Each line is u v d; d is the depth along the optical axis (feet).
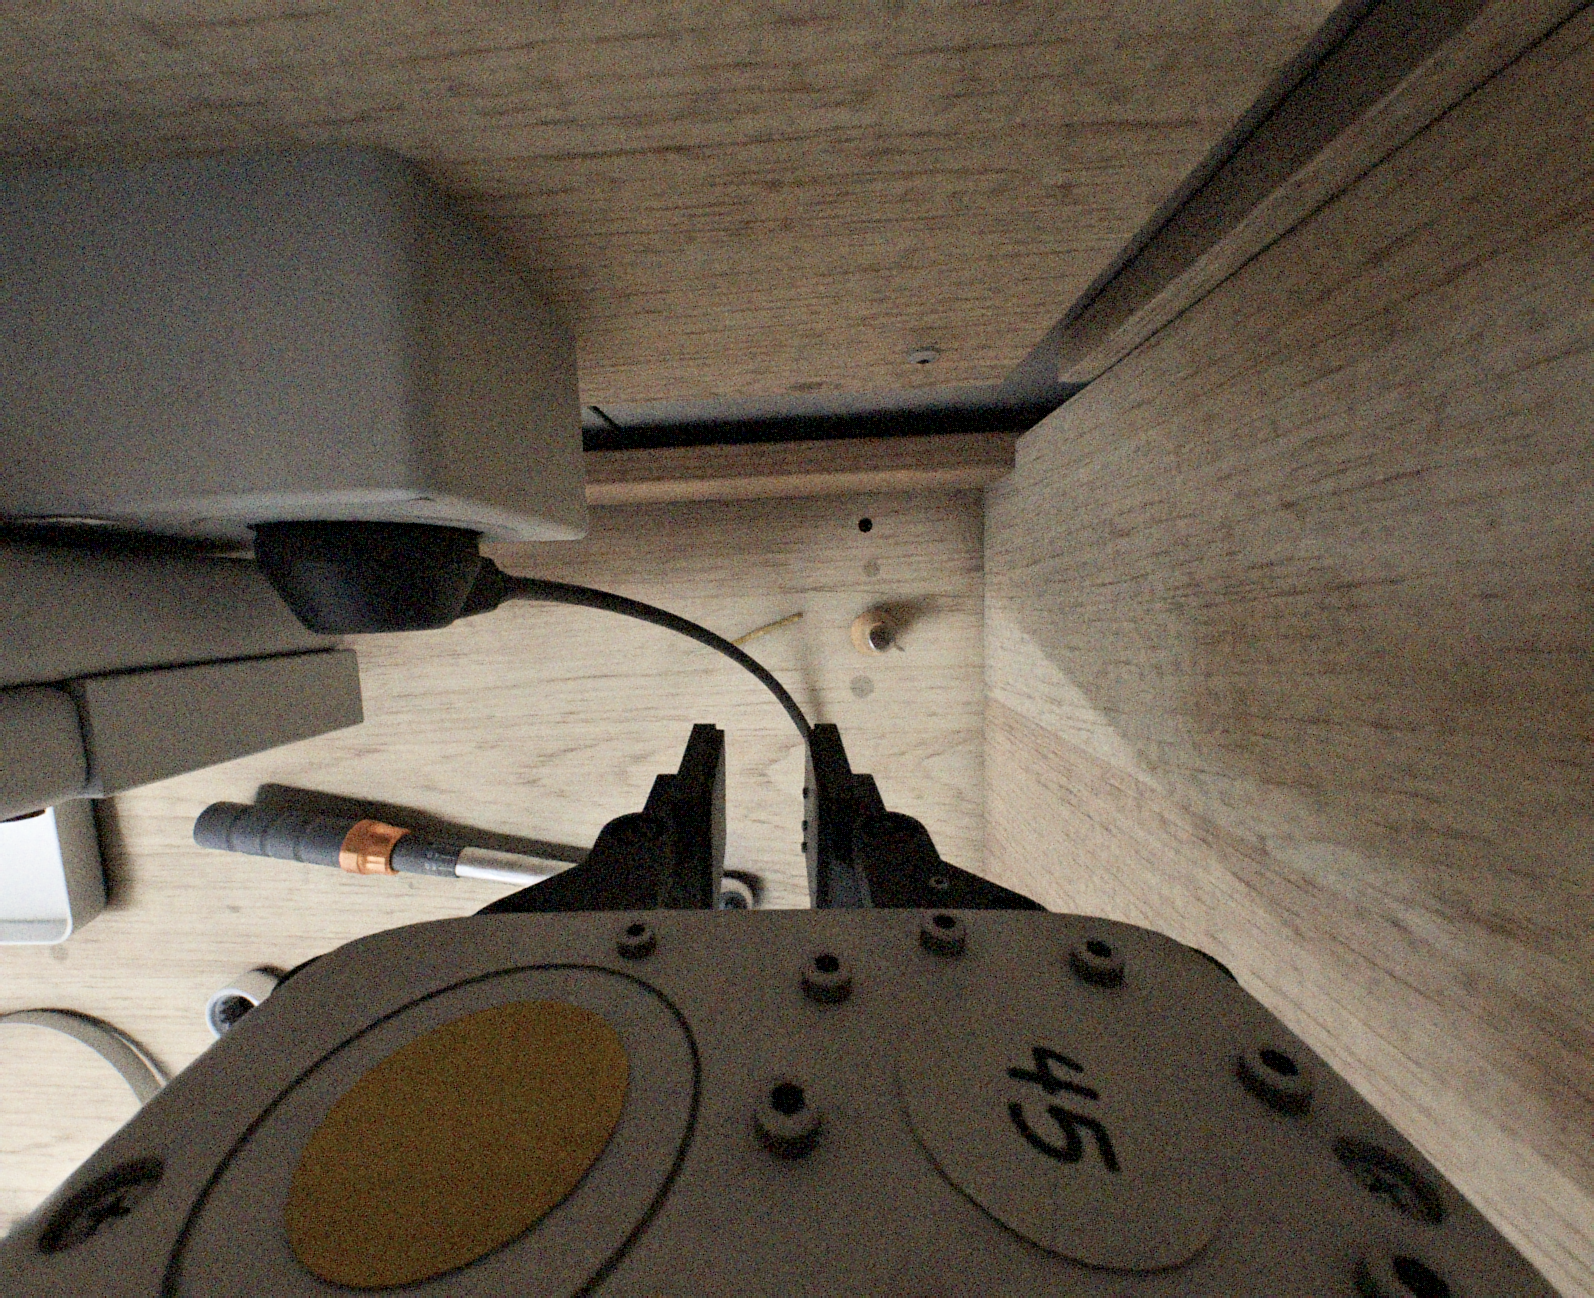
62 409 0.286
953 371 0.568
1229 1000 0.181
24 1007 1.240
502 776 1.135
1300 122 0.321
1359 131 0.293
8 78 0.228
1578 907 0.239
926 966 0.188
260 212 0.272
